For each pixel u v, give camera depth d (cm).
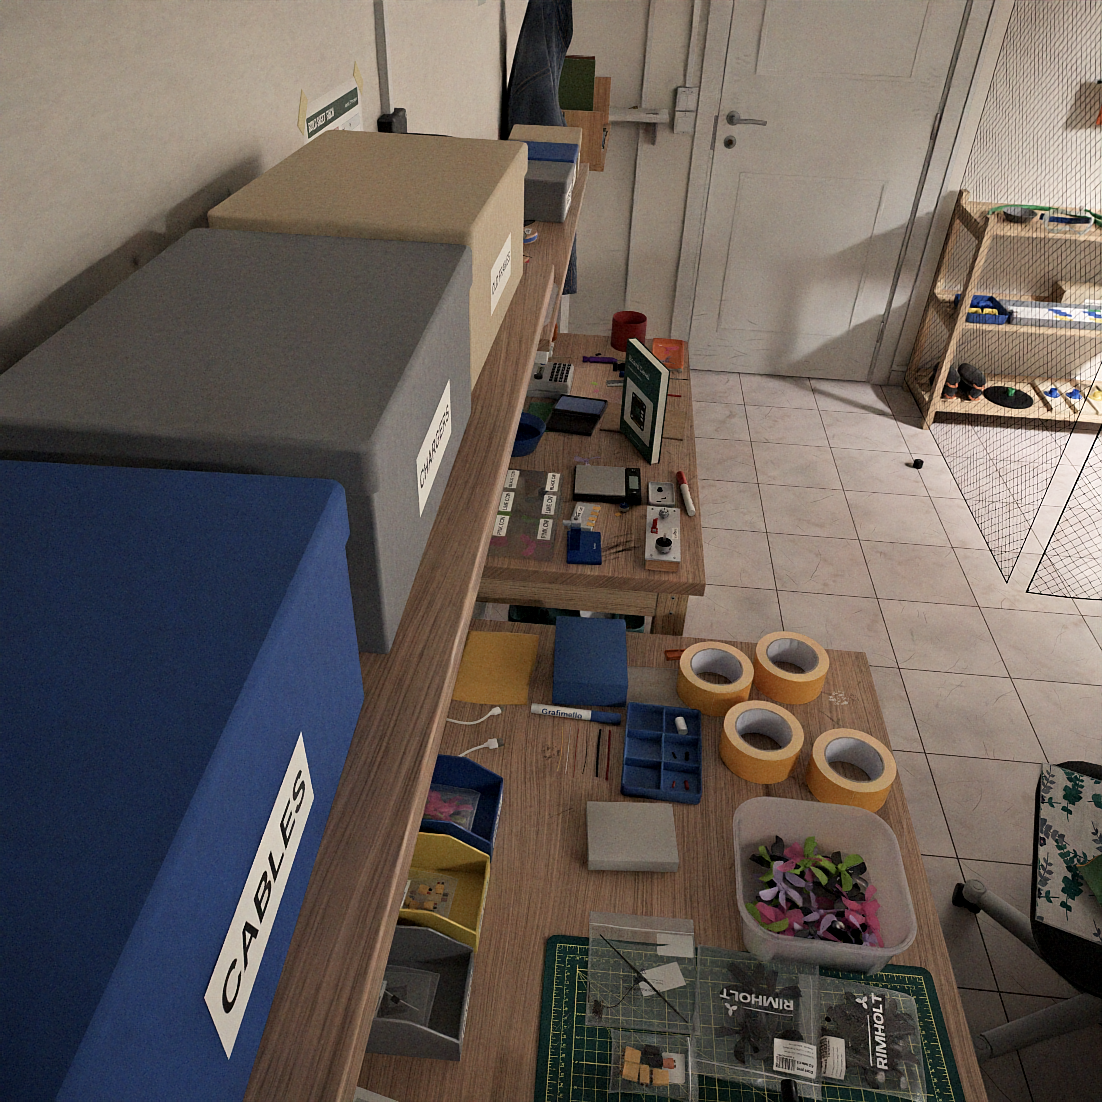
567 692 135.8
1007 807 215.9
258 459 35.9
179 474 33.2
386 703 39.7
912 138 338.2
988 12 311.4
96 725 23.5
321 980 29.8
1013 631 267.4
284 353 41.6
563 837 118.7
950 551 298.7
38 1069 16.8
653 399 175.0
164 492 32.2
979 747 230.8
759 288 377.3
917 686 247.7
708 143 344.7
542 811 121.9
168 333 43.0
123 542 29.8
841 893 110.5
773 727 132.3
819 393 388.2
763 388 390.3
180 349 41.6
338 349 42.1
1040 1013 164.9
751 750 125.1
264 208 58.9
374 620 40.9
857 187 350.2
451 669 41.8
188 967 22.1
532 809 122.1
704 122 340.4
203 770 22.4
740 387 390.4
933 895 196.4
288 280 48.9
